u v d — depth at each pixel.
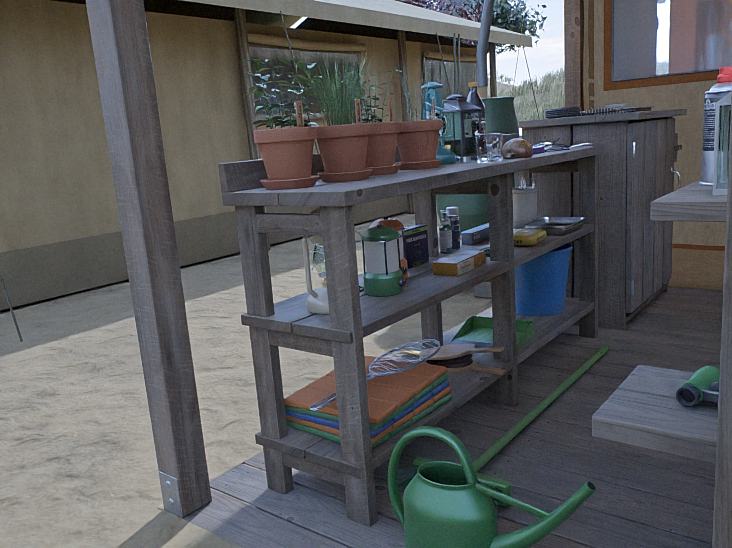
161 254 1.531
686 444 0.949
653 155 2.886
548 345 2.706
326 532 1.540
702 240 3.320
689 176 3.305
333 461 1.559
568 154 2.309
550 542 1.440
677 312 3.016
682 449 0.954
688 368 2.352
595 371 2.391
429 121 1.865
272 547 1.499
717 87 1.347
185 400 1.616
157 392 1.594
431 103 1.950
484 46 3.472
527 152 2.089
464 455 1.322
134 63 1.441
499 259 2.065
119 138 1.465
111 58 1.419
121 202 1.514
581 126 2.746
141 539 1.573
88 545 1.564
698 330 2.749
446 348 2.154
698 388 1.021
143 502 1.738
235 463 1.909
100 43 1.432
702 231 3.311
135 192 1.471
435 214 2.202
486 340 2.325
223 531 1.576
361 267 4.620
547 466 1.766
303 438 1.681
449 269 1.909
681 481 1.638
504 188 2.002
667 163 3.087
